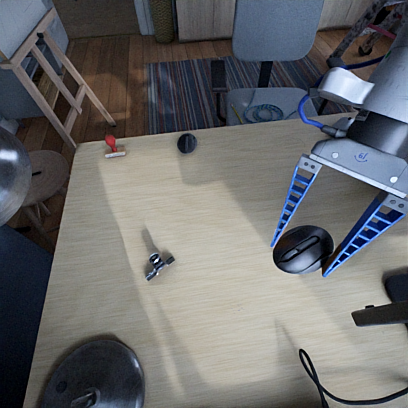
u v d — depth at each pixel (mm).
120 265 532
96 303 489
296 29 1117
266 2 1039
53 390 397
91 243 562
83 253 549
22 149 254
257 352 437
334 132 249
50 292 502
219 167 685
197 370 424
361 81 209
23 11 1076
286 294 492
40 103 1166
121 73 2355
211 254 542
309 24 1102
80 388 396
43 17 1200
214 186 648
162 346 445
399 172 224
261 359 431
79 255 546
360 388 407
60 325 467
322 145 247
